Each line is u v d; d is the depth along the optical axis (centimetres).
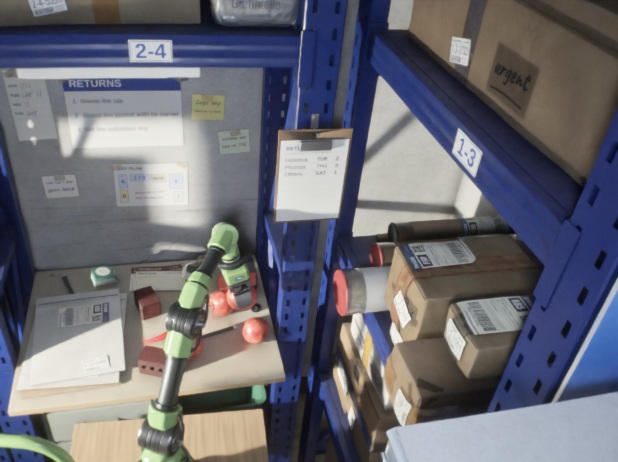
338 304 127.4
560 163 74.8
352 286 120.1
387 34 115.6
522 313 87.9
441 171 196.5
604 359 64.5
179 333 115.3
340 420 167.7
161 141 166.5
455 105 89.3
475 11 90.5
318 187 128.7
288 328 157.2
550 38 74.6
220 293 161.1
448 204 206.1
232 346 155.6
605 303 58.9
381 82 171.4
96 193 172.0
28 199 168.1
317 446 211.5
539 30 76.6
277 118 162.9
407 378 86.8
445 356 89.5
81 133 159.8
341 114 174.7
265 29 111.4
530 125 79.7
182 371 118.5
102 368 144.2
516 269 103.7
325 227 199.6
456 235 147.0
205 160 173.5
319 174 126.6
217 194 181.6
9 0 98.1
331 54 113.2
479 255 106.3
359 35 123.3
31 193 167.2
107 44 103.0
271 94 158.2
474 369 84.2
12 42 99.0
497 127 84.1
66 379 141.2
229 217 187.9
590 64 68.0
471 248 107.8
